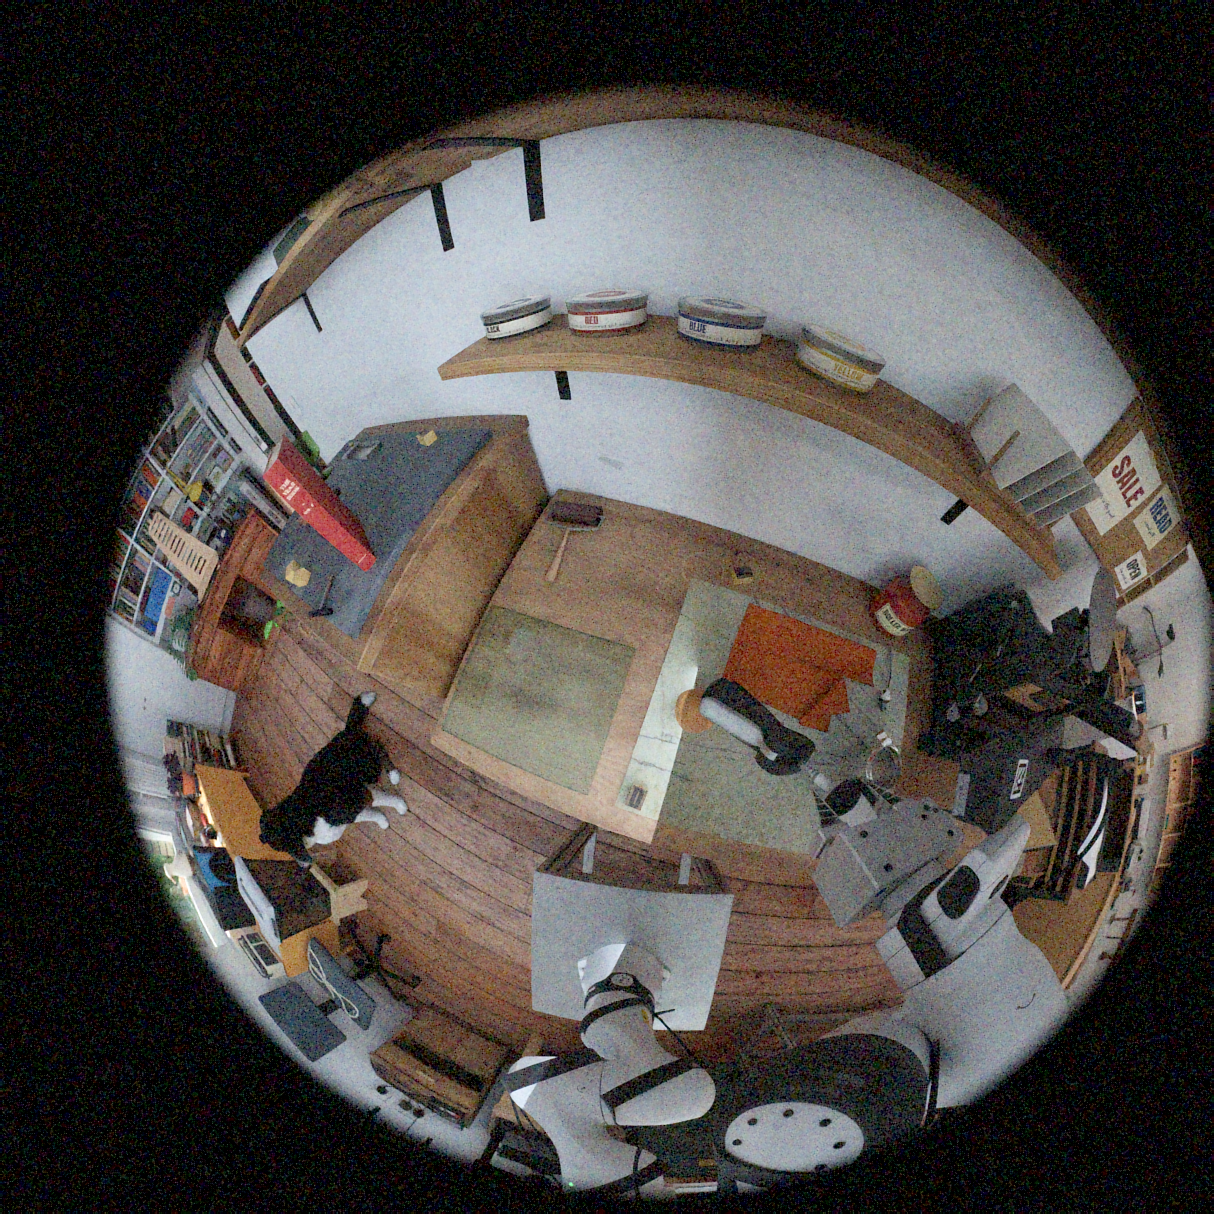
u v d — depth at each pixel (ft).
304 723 3.712
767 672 1.739
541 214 0.392
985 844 0.271
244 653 3.355
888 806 0.692
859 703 1.697
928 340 0.538
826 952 2.960
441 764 3.823
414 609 1.301
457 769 3.822
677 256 0.602
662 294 0.782
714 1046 2.261
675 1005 1.244
